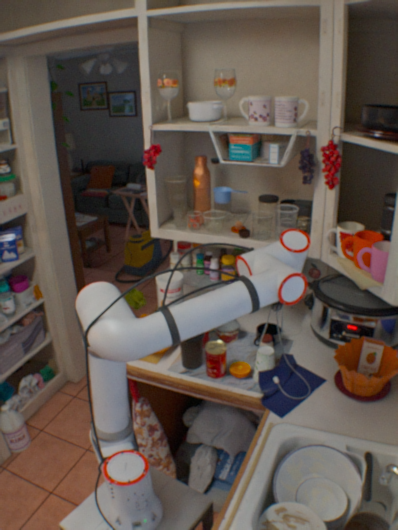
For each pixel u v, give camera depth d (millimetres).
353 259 1330
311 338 1653
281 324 1685
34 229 2362
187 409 2342
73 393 2714
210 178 1687
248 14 1395
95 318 876
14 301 2438
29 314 2441
